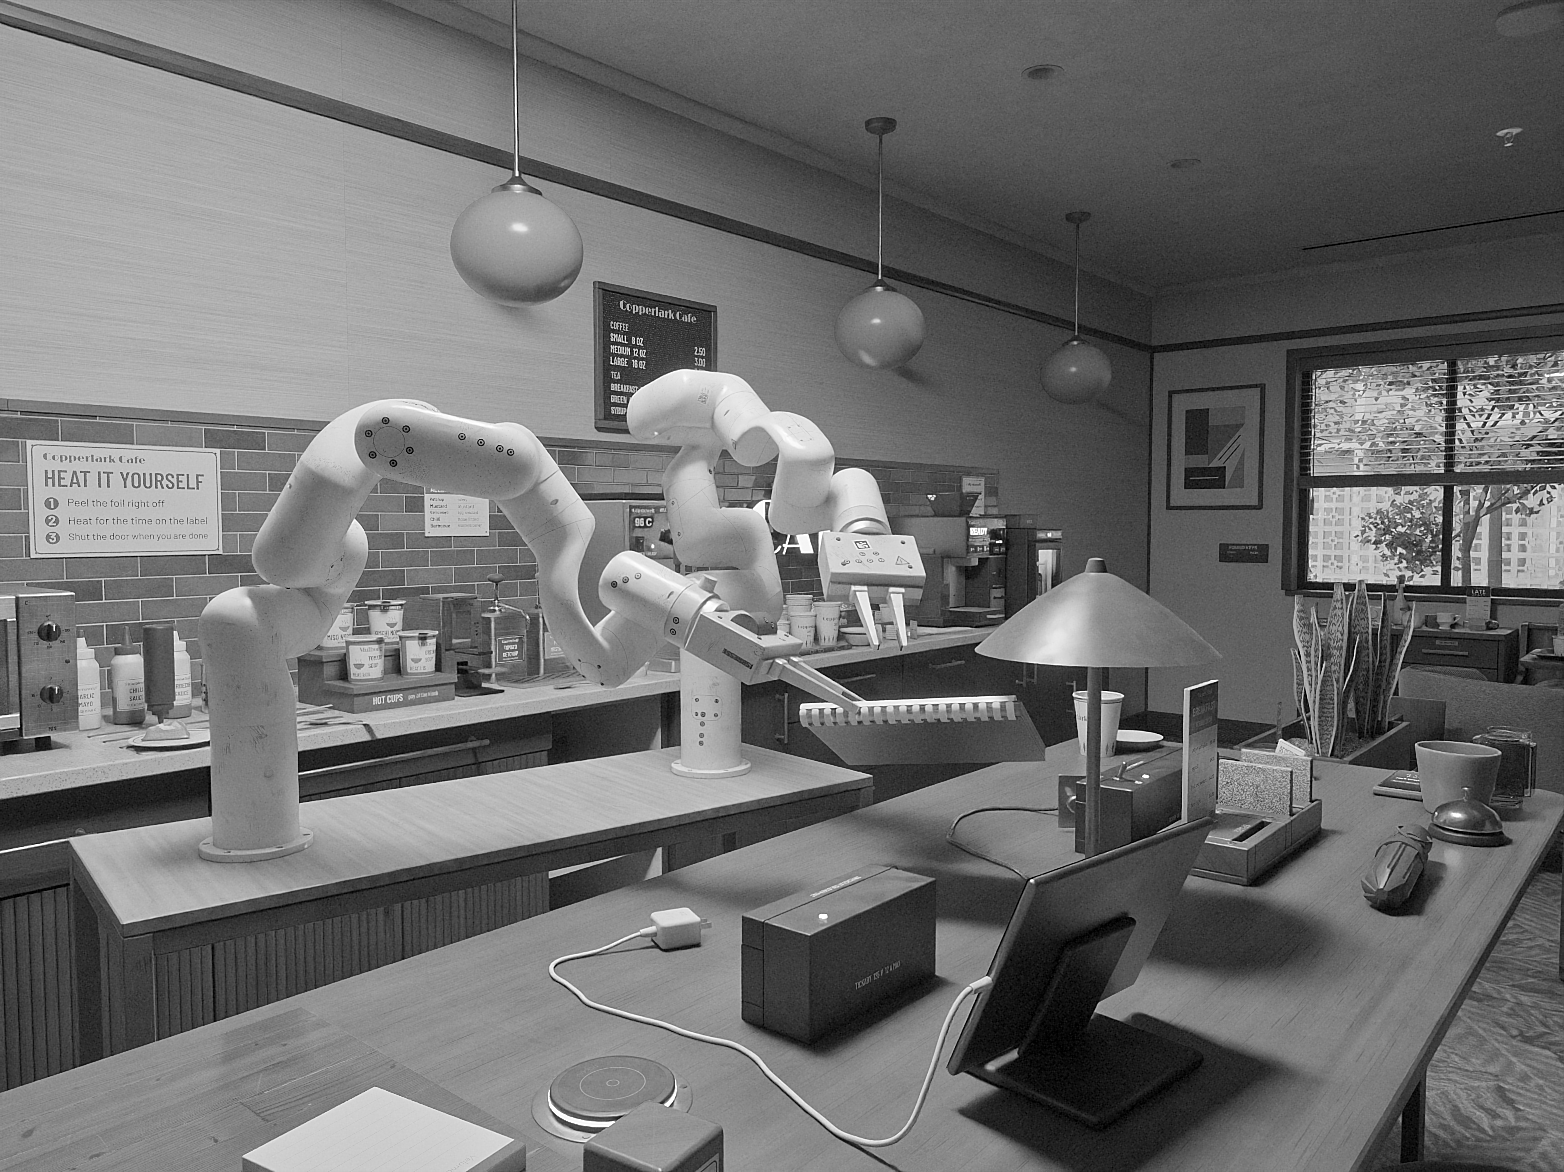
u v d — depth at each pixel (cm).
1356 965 108.0
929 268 502.2
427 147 309.6
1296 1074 86.7
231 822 130.7
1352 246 584.3
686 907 124.4
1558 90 372.9
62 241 243.3
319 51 285.4
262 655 130.1
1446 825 149.5
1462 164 450.1
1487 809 149.1
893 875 106.3
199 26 263.2
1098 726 121.1
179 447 261.6
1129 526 678.1
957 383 523.5
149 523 257.2
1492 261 577.4
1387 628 344.5
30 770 188.9
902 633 132.1
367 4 294.8
